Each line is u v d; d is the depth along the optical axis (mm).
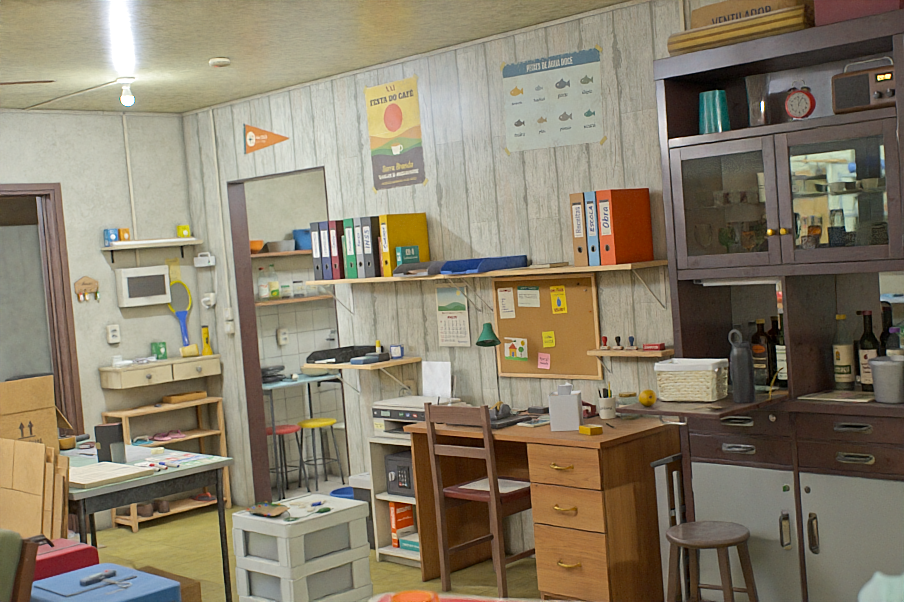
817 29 4166
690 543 4298
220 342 7737
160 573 5004
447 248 6148
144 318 7595
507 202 5818
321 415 8576
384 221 6039
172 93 6893
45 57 5461
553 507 4936
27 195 7139
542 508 5034
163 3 4523
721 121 4614
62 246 7207
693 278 4630
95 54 5477
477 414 5197
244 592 4276
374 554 6229
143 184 7609
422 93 6174
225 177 7522
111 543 6977
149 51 5502
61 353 7264
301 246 8290
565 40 5468
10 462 4701
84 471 4757
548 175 5615
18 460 4651
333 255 6357
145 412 7259
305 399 8478
